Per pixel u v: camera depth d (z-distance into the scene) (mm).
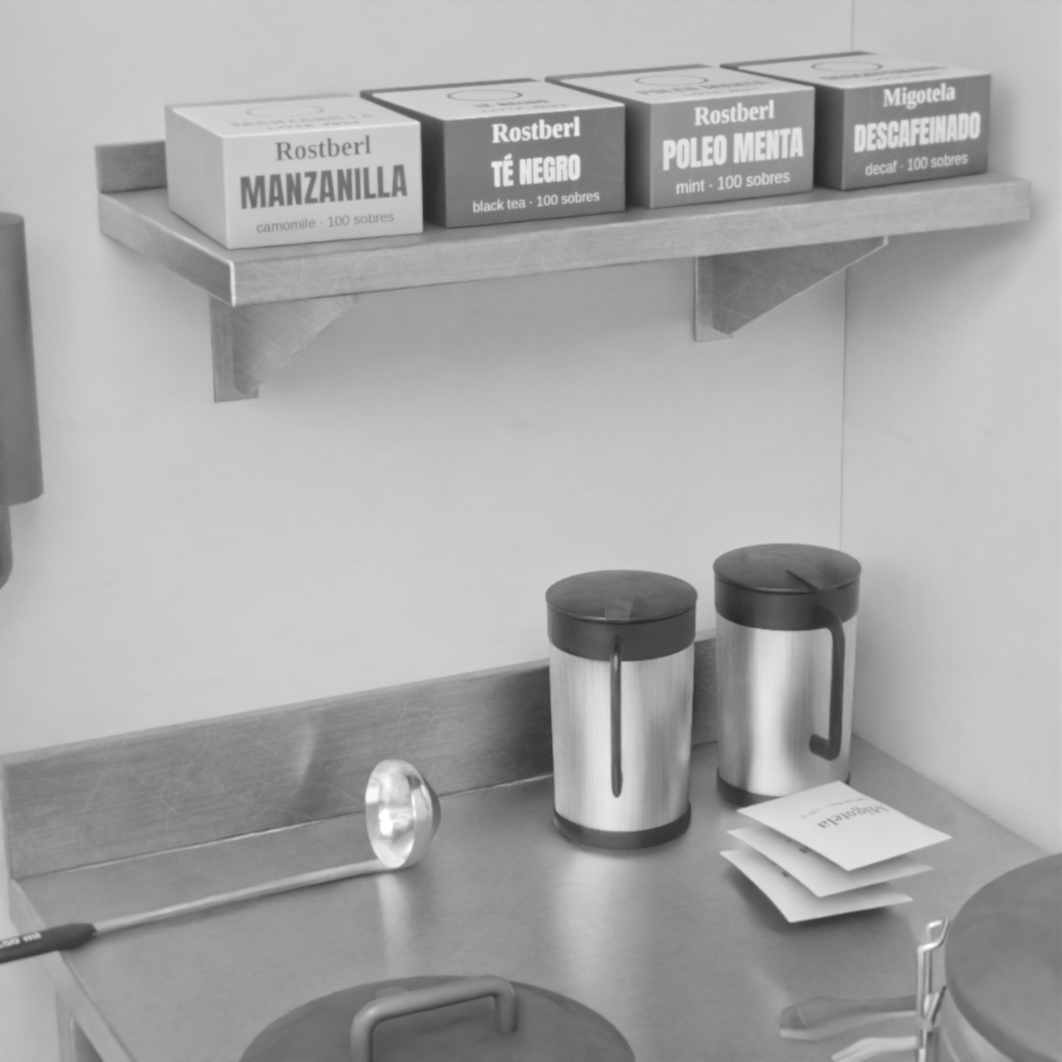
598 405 2160
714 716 2254
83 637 2018
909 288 2144
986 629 2112
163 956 1888
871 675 2285
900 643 2234
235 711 2091
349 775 2114
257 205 1707
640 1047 1750
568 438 2156
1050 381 1987
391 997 1650
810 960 1868
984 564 2102
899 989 1824
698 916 1939
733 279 2139
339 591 2103
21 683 2006
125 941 1912
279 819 2097
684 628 2020
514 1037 1683
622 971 1856
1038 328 1991
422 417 2093
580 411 2155
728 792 2138
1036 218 1974
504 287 2094
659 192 1826
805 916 1907
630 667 2006
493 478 2136
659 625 2001
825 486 2280
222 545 2048
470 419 2113
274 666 2095
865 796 1977
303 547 2079
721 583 2089
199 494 2028
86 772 2013
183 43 1927
